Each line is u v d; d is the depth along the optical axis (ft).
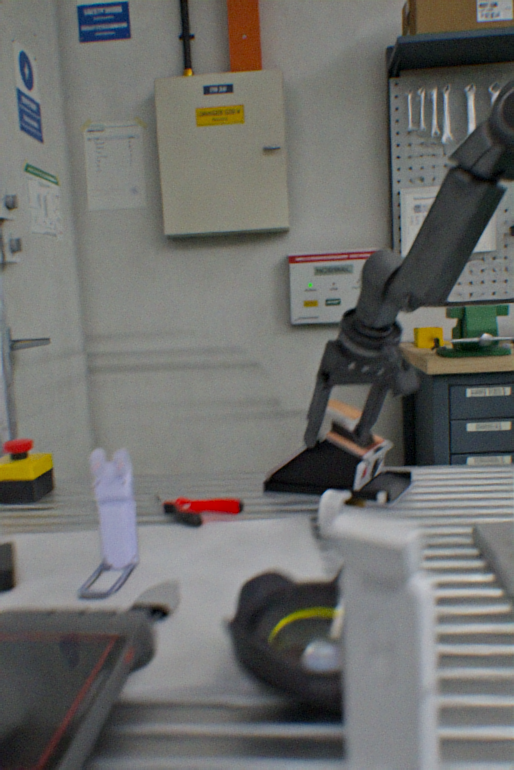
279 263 7.958
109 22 7.730
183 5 7.569
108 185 7.976
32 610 1.660
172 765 1.296
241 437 8.264
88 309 8.189
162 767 1.298
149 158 7.905
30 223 6.734
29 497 3.125
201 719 1.428
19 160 6.542
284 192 7.466
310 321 7.793
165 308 8.122
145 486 3.299
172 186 7.542
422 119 7.276
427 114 7.360
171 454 8.354
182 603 1.955
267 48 7.654
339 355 2.526
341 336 2.546
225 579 2.107
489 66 7.515
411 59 7.047
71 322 7.789
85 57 7.806
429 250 2.193
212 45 7.691
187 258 8.026
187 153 7.484
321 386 2.619
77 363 7.931
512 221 7.444
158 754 1.324
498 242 7.483
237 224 7.547
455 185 2.105
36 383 6.718
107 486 2.185
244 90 7.354
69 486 3.390
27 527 2.767
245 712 1.444
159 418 8.305
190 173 7.510
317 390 2.666
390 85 7.348
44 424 6.874
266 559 2.252
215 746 1.339
